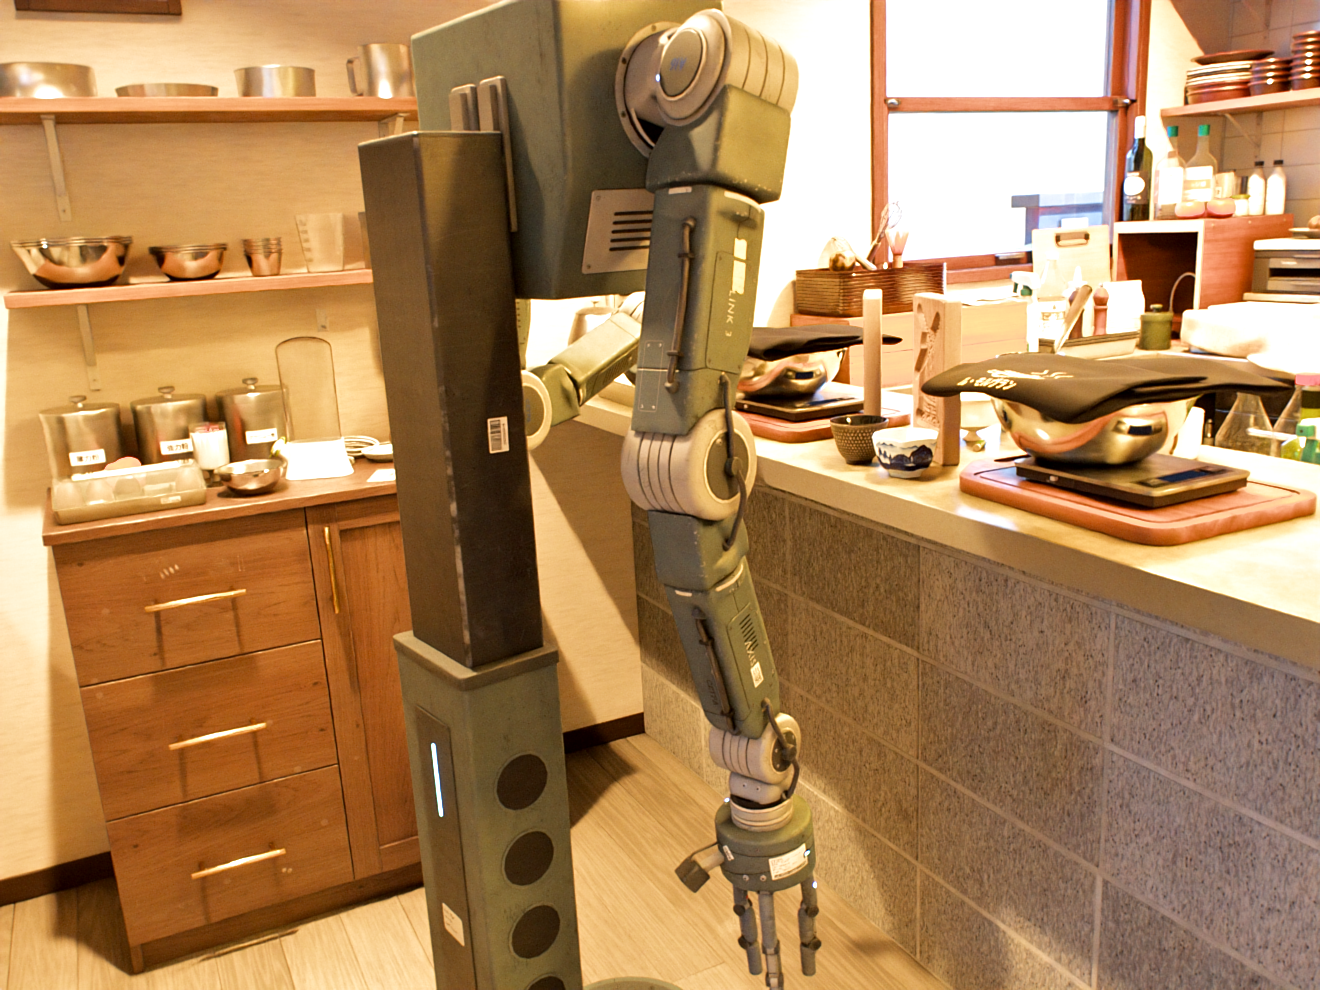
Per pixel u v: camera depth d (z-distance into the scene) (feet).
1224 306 10.368
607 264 3.500
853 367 9.118
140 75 7.234
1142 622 4.835
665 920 7.287
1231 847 4.603
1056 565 3.744
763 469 5.335
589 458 9.218
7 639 7.534
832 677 7.094
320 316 8.028
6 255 7.097
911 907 6.716
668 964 6.855
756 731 3.533
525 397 4.377
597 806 8.758
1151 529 3.635
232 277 7.535
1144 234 11.436
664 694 9.472
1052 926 5.637
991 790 5.891
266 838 7.165
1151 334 10.639
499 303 3.483
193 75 7.370
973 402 5.315
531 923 3.909
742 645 3.425
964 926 6.283
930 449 4.673
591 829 8.430
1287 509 3.834
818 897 7.444
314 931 7.367
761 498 7.527
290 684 7.038
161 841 6.869
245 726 6.838
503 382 3.538
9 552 7.436
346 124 7.857
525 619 3.738
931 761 6.313
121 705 6.607
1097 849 5.280
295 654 7.014
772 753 3.564
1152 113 11.284
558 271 3.412
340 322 8.106
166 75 7.300
